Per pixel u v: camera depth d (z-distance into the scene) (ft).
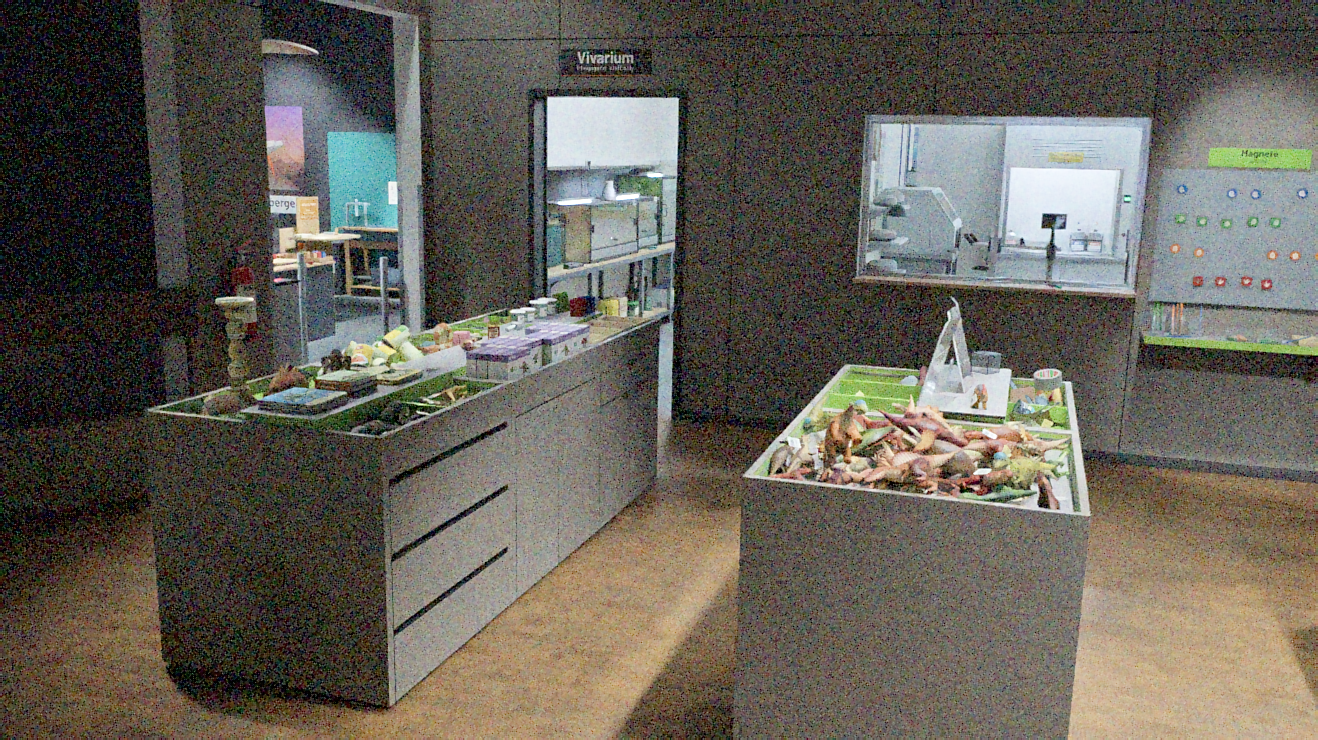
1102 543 16.945
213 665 12.103
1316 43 19.107
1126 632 13.771
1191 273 20.347
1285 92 19.388
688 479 19.799
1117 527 17.697
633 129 37.071
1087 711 11.781
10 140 18.632
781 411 23.395
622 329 17.653
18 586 14.470
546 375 14.540
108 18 17.544
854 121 21.823
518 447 13.896
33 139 18.471
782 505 9.763
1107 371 21.173
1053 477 10.346
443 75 24.461
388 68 42.310
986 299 21.642
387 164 43.031
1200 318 20.256
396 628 11.670
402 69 24.211
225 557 11.770
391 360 13.081
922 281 21.671
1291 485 20.206
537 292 24.835
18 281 19.147
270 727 11.115
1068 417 12.455
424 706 11.595
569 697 11.849
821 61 21.814
